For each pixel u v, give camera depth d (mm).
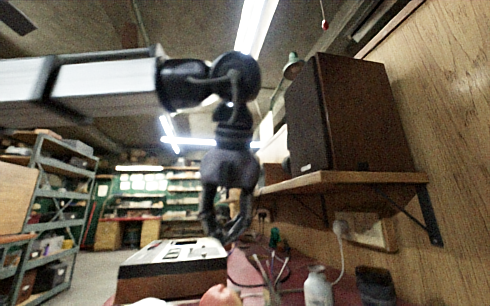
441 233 387
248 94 241
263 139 1590
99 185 5808
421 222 423
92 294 2427
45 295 2198
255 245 1104
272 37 2287
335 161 385
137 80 249
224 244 294
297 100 532
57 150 2643
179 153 6226
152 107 278
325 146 401
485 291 324
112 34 2198
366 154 407
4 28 2095
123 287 455
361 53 604
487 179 328
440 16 406
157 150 6503
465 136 358
